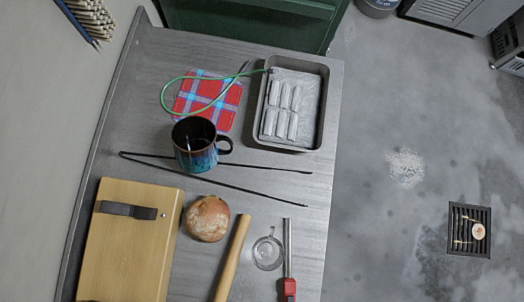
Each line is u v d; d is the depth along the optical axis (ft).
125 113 2.247
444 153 5.305
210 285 2.015
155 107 2.282
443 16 5.486
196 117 2.012
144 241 1.829
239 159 2.247
